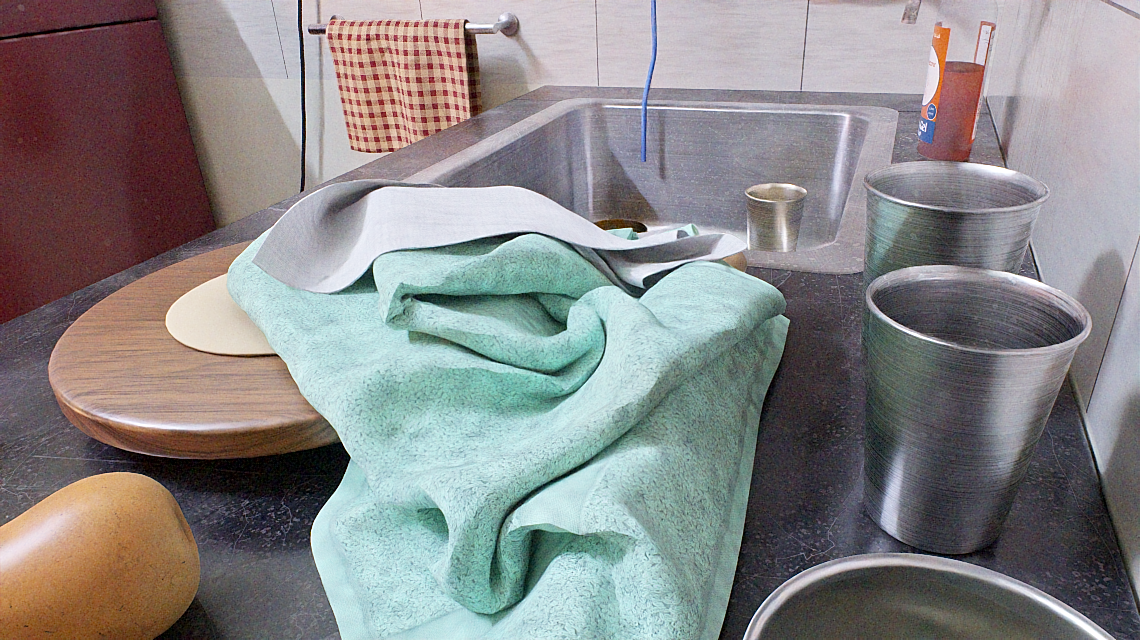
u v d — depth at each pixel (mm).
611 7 1113
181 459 355
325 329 357
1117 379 317
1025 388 238
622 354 300
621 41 1129
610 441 270
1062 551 278
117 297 436
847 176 951
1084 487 308
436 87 1196
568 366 348
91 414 329
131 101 1363
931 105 708
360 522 293
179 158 1470
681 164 1038
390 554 287
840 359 407
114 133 1341
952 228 313
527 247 375
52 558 227
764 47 1058
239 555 296
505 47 1202
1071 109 476
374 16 1266
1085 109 440
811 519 299
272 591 279
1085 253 395
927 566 124
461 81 1170
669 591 221
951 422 249
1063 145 484
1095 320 360
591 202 1099
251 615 269
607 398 292
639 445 273
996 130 828
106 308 423
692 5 1070
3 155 1179
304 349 336
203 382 345
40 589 224
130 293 441
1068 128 477
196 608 273
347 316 373
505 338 327
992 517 269
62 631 226
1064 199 459
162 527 244
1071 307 257
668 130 1026
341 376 316
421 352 324
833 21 1011
